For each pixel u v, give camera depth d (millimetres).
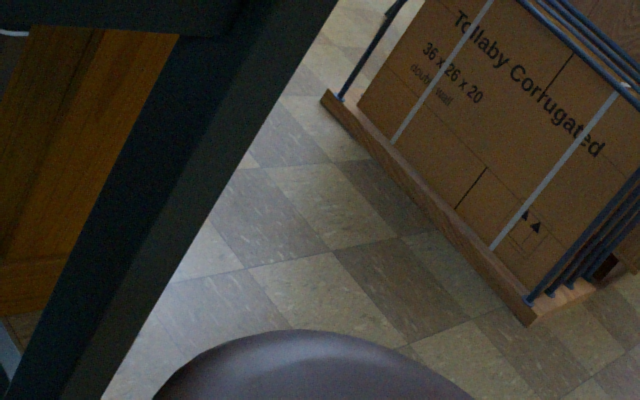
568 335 1857
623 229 1967
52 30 910
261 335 535
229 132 582
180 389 464
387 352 590
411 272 1705
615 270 2189
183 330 1239
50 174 954
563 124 1744
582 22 1994
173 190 589
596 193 1709
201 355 506
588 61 1654
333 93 2058
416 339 1537
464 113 1890
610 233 1874
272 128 1853
